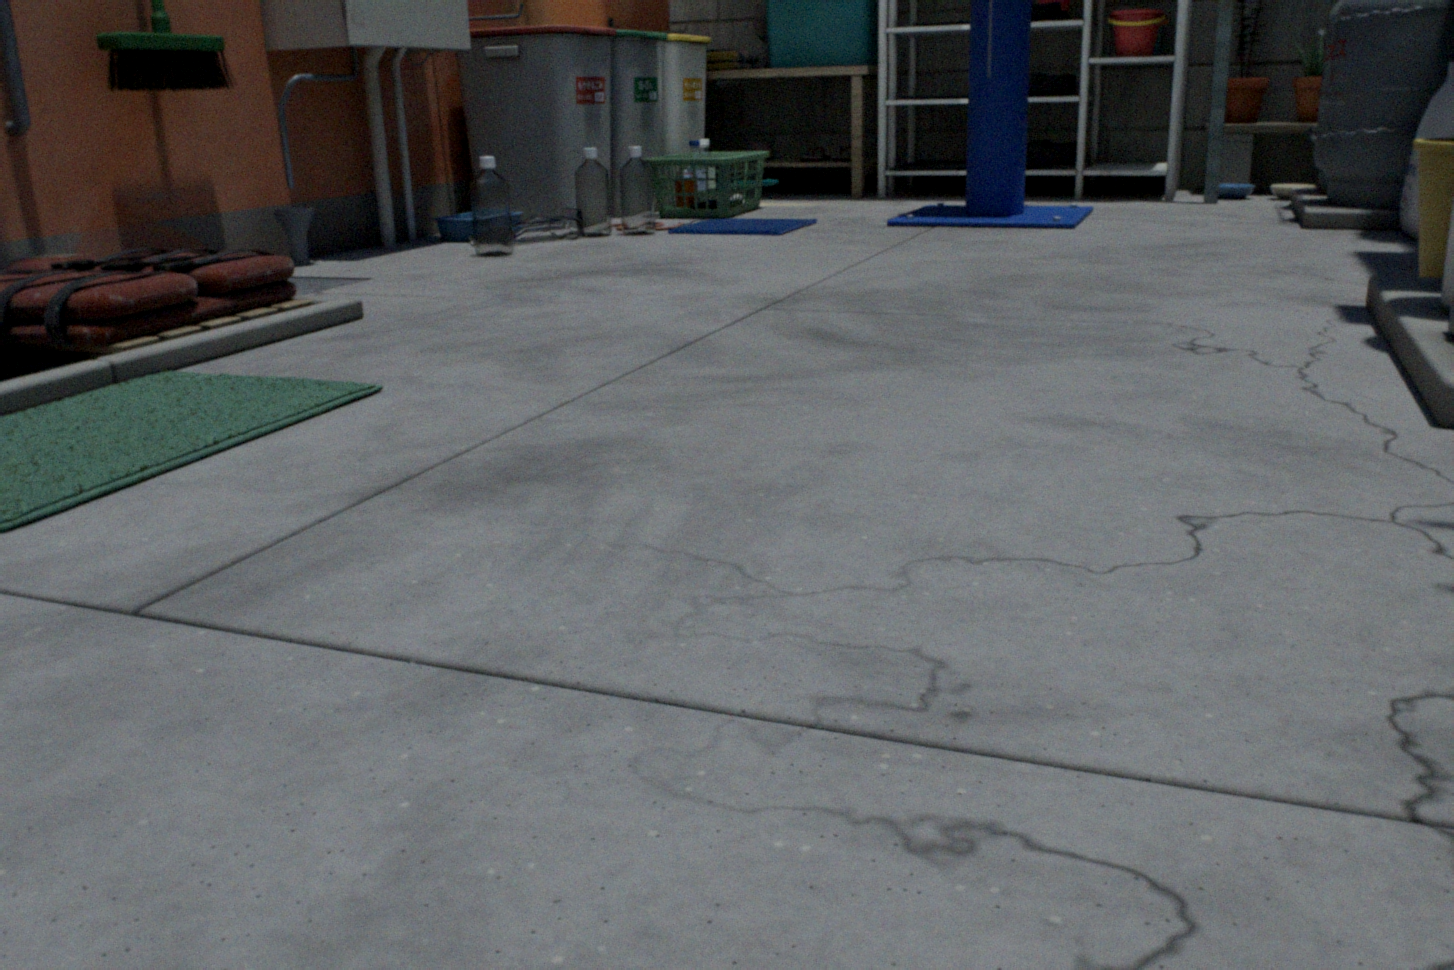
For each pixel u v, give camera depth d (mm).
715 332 1824
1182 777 610
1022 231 2983
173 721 691
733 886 534
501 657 762
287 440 1276
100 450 1231
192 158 2491
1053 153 3828
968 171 3257
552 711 692
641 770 629
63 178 2212
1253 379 1426
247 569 919
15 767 645
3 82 2082
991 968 479
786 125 4492
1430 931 490
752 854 556
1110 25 4003
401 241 3144
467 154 3403
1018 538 940
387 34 2688
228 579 900
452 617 823
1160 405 1320
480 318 1972
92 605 866
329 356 1705
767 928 506
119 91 2308
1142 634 769
